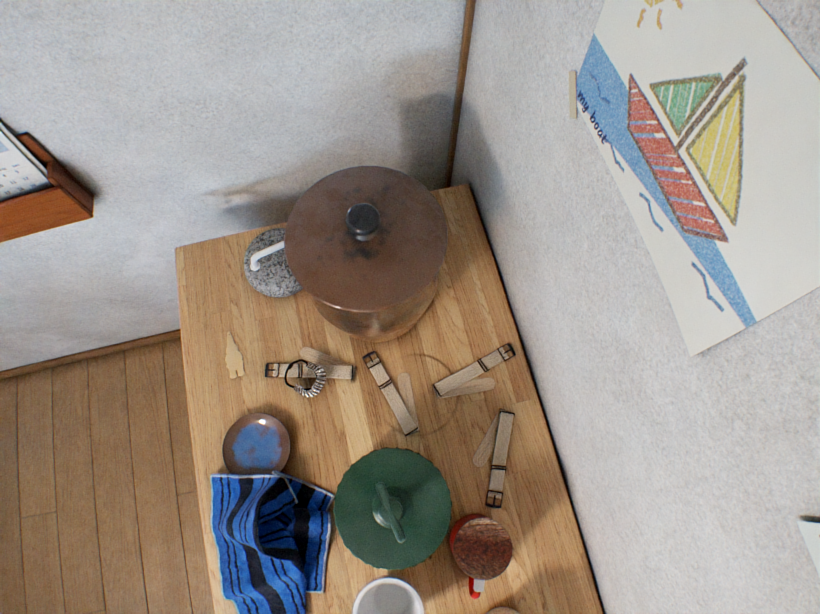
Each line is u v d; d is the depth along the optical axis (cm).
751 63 27.7
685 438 44.8
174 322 165.3
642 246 45.3
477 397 87.5
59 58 64.7
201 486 82.5
